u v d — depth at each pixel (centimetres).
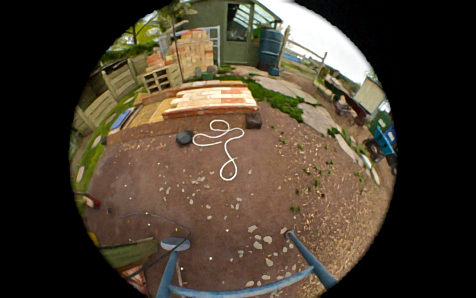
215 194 54.8
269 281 26.7
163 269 26.2
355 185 56.7
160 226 41.0
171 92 102.2
